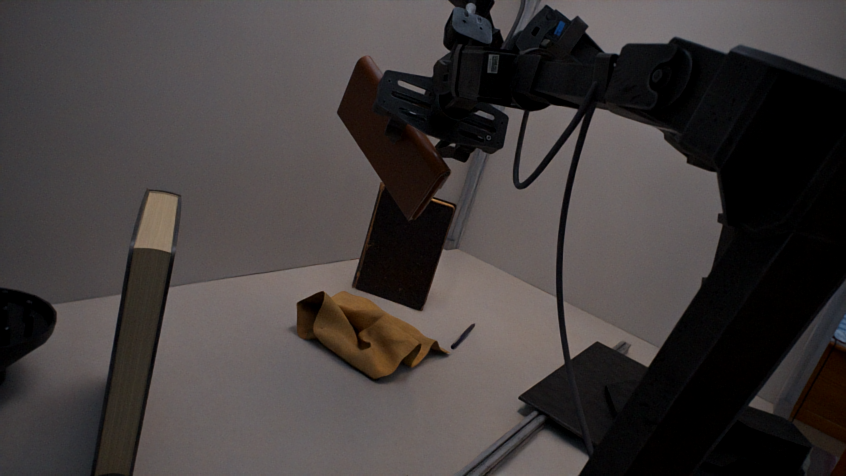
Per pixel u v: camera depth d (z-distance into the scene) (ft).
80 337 2.369
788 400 3.865
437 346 3.083
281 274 3.554
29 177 2.260
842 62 3.639
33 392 2.004
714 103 0.707
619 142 4.413
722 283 0.760
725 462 2.751
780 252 0.697
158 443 1.948
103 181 2.496
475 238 5.168
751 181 0.715
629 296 4.457
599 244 4.555
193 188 2.868
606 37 4.411
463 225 5.183
